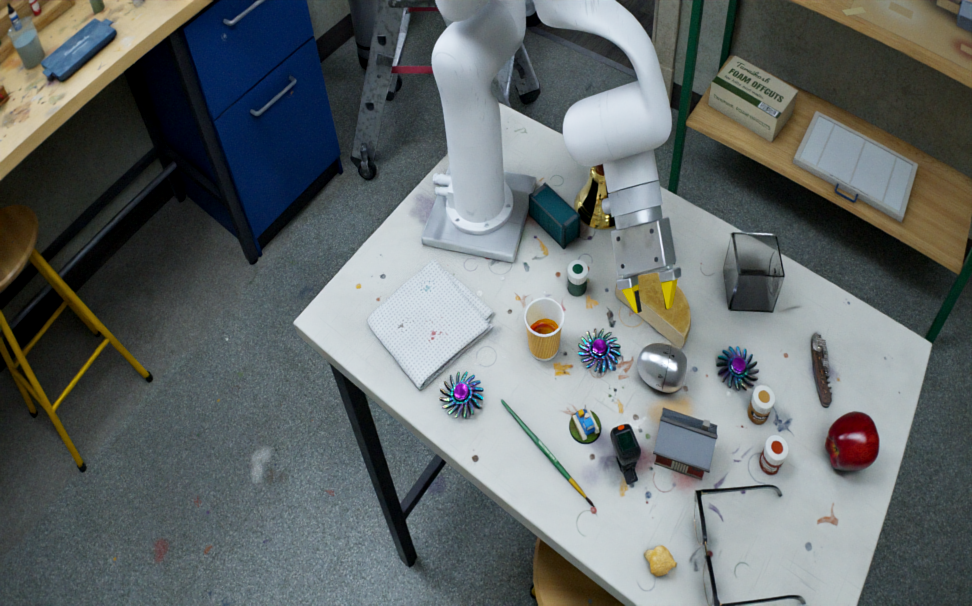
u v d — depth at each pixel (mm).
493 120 1074
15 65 1748
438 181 1232
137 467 2029
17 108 1613
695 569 862
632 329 1083
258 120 2223
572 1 768
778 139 2185
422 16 3324
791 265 1132
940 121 2044
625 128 824
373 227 2533
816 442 946
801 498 901
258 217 2387
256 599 1782
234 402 2146
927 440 1881
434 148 2755
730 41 2408
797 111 2262
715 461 946
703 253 1160
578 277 1096
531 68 2765
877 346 1027
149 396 2178
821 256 2311
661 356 980
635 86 823
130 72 2280
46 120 1561
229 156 2174
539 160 1316
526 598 1748
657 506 917
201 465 2024
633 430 984
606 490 936
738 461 942
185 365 2240
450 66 985
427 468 1722
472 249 1182
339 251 2479
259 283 2422
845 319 1061
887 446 929
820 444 944
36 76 1693
